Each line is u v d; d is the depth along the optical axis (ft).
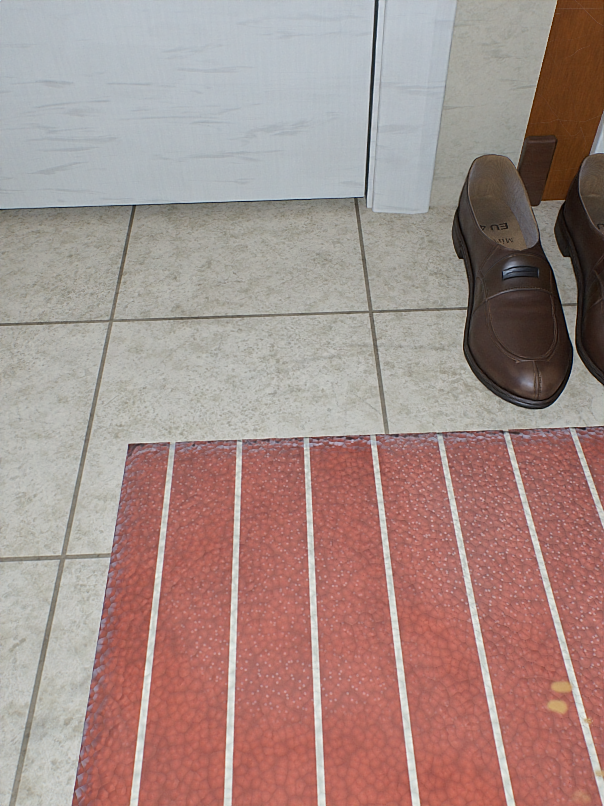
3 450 1.763
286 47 1.971
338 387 1.878
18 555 1.578
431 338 1.988
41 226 2.343
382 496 1.638
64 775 1.295
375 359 1.940
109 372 1.924
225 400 1.855
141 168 2.241
